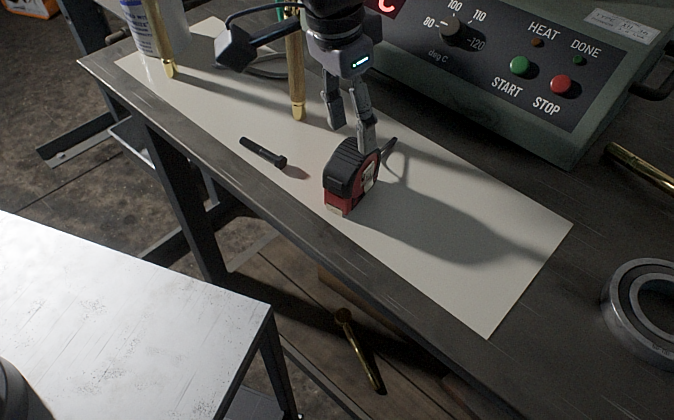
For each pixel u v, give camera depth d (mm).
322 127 599
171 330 599
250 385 1232
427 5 604
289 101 630
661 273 448
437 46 593
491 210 519
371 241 489
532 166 565
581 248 491
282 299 1163
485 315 439
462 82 575
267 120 605
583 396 394
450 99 598
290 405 949
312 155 567
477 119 587
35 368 564
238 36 336
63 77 2048
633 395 396
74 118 1879
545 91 532
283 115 612
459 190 537
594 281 466
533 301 451
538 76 537
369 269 469
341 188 471
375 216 510
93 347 582
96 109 1917
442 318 437
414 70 611
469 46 575
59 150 1746
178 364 571
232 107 620
